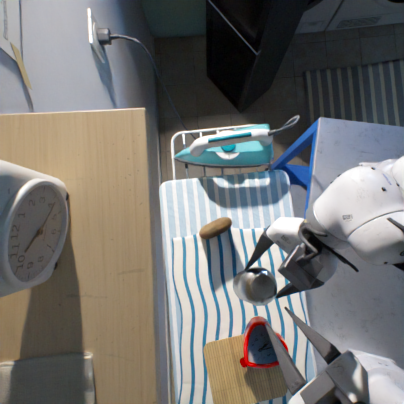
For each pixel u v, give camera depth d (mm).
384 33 1838
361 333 866
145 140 310
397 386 748
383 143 924
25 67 464
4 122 311
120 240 299
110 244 298
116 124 311
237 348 801
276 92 1800
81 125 311
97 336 289
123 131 310
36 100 484
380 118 1777
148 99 1519
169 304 819
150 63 1676
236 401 787
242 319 811
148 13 1567
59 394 279
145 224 300
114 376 285
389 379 777
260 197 848
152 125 1583
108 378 285
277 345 504
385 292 878
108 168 306
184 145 889
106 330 290
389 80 1801
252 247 831
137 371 286
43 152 308
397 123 1774
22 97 449
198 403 789
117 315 291
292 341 806
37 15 515
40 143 309
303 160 1756
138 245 298
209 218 841
